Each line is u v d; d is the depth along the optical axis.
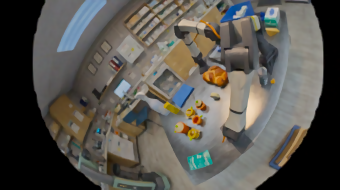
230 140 0.238
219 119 0.407
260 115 0.257
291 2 0.713
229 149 0.245
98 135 1.171
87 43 1.464
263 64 0.326
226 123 0.237
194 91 0.700
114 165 0.646
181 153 0.369
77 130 0.683
